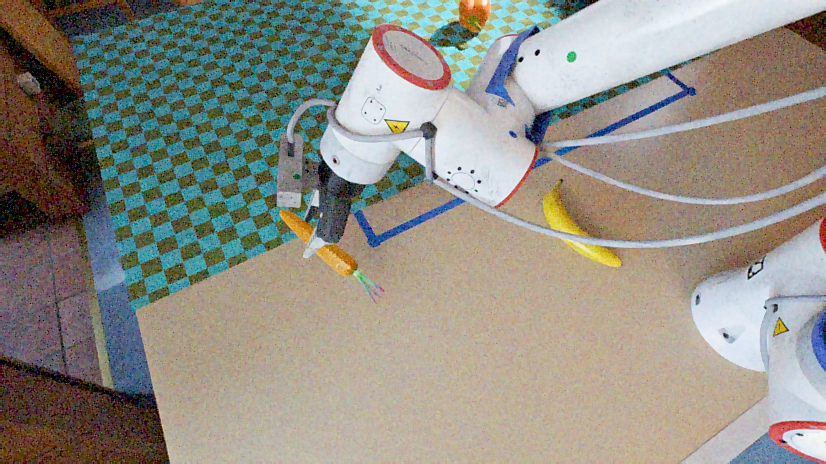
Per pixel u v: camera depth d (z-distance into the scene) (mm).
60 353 1463
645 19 325
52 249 1676
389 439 538
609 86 383
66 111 1705
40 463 906
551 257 673
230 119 830
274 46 948
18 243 1691
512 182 388
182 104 852
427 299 636
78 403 928
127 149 790
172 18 1004
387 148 408
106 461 1075
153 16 1008
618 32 341
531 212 718
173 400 562
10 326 1513
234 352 595
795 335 416
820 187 745
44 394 843
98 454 1018
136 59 925
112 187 744
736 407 557
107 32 975
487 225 704
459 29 981
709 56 931
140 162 774
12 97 1600
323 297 638
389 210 720
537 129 450
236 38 964
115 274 1618
